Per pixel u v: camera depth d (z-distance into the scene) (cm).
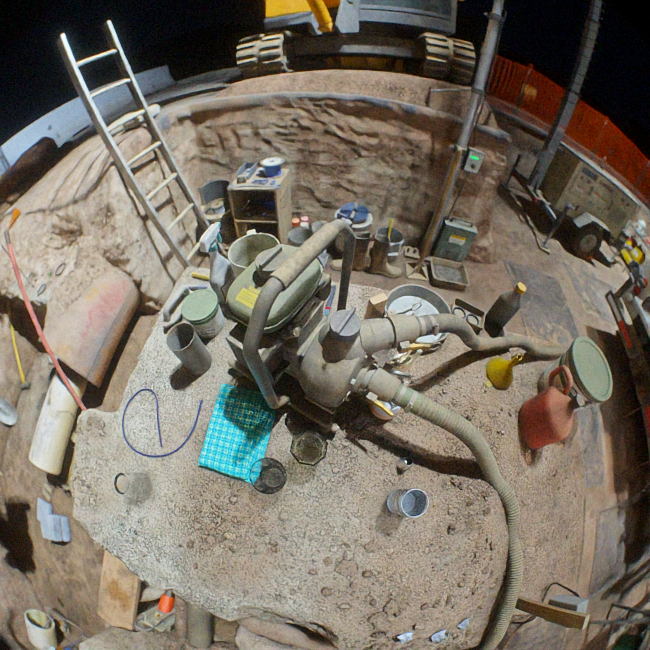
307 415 67.8
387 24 127.9
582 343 72.0
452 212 216.0
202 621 66.9
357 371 56.3
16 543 70.2
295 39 152.9
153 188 152.2
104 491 53.7
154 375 74.2
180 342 71.0
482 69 90.0
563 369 66.3
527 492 68.5
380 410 68.4
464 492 59.9
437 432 70.9
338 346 52.1
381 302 73.4
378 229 225.8
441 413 55.9
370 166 196.9
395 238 235.3
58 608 55.8
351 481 63.7
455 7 87.4
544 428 67.2
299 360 60.5
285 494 61.1
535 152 246.6
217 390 73.7
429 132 162.7
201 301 75.3
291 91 150.2
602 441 156.6
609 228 247.1
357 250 210.7
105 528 48.0
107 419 63.3
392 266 229.0
